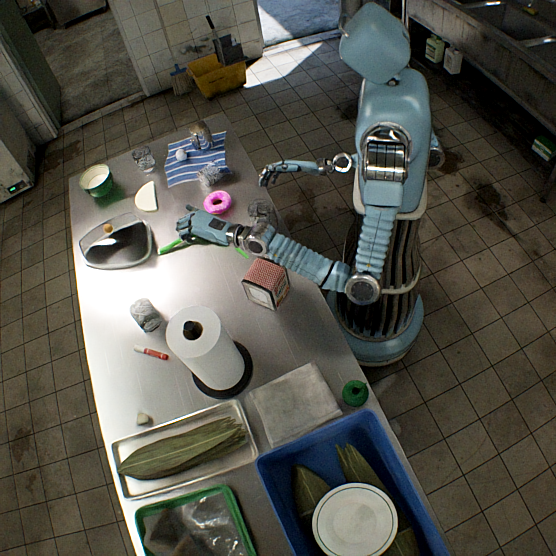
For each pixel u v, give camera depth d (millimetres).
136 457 1074
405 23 2911
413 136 909
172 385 1221
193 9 2994
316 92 3202
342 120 2978
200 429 1105
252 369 1203
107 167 1656
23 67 2855
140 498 1045
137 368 1263
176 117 3257
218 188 1622
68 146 3297
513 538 1465
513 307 2058
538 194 2426
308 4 4190
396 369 1981
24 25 3121
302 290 1340
